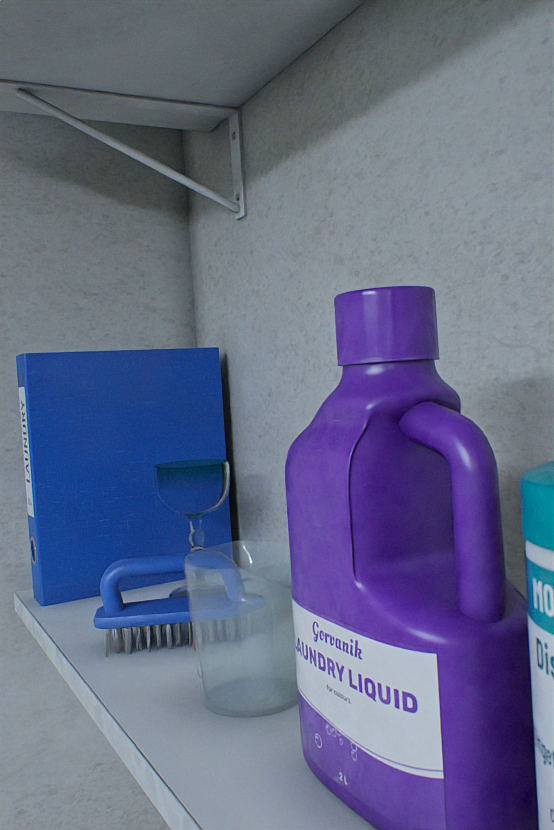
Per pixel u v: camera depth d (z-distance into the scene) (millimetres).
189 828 432
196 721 559
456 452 378
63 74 816
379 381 414
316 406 833
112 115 942
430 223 645
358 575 405
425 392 411
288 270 867
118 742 560
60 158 1036
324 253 797
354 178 739
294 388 874
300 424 868
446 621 374
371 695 398
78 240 1047
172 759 503
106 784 1065
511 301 571
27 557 1017
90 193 1055
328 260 791
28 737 1018
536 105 537
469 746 367
